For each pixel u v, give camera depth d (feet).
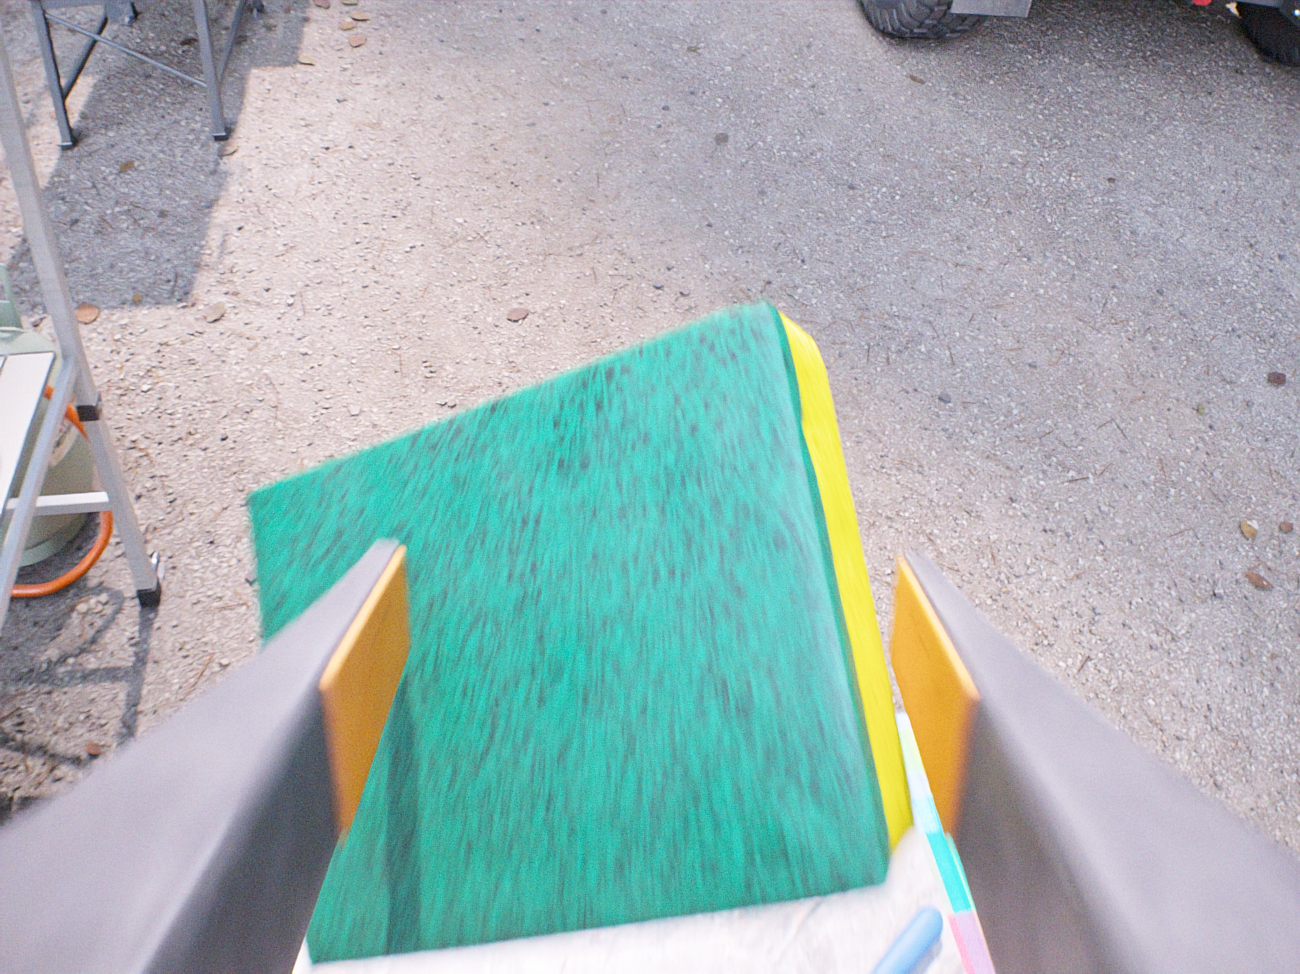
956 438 5.923
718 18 9.681
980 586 5.167
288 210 6.770
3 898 0.247
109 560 4.693
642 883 0.442
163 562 4.724
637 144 7.877
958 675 0.384
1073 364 6.536
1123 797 0.306
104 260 6.216
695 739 0.436
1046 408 6.201
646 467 0.454
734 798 0.428
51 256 3.455
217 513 4.960
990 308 6.865
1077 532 5.504
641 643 0.449
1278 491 5.900
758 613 0.429
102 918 0.245
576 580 0.464
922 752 0.432
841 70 9.183
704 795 0.433
